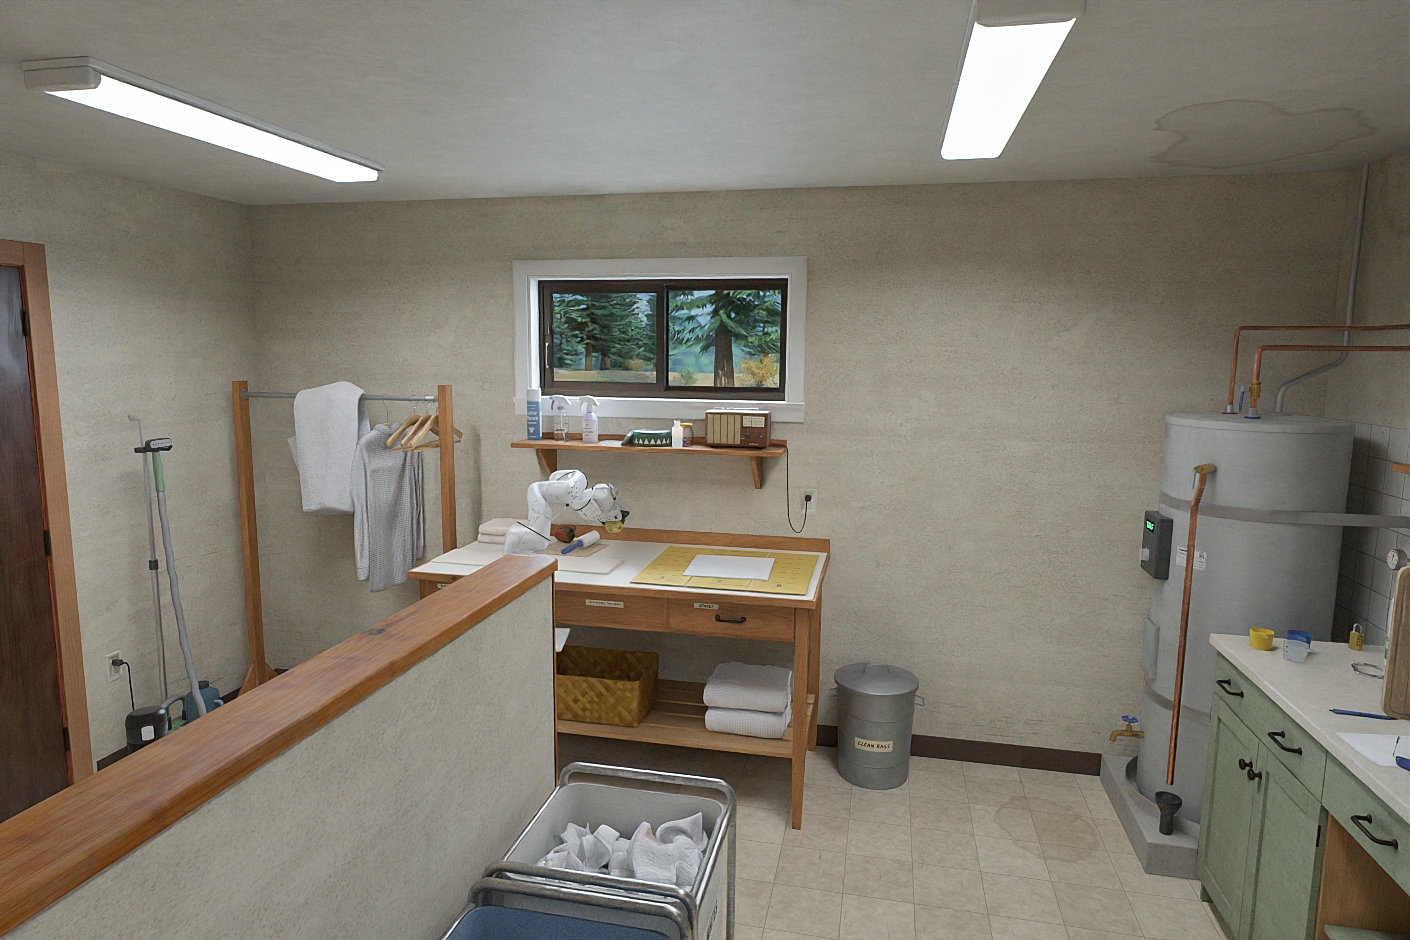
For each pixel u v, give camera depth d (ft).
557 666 12.245
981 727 12.057
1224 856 8.469
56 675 10.661
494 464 13.176
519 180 11.298
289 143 8.808
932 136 8.778
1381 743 6.331
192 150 9.728
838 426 11.946
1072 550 11.478
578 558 11.547
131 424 11.580
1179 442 9.663
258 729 3.850
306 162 9.346
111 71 6.755
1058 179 10.901
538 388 12.506
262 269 13.618
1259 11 5.498
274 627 14.464
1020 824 10.555
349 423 12.486
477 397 13.091
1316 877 6.715
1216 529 9.289
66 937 2.890
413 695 4.998
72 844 2.953
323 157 9.340
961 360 11.472
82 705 10.966
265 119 8.361
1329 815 6.626
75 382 10.759
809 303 11.812
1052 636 11.681
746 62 6.568
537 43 6.200
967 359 11.453
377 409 13.495
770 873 9.520
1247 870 7.874
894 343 11.633
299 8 5.597
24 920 2.703
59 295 10.508
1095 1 5.366
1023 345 11.276
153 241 11.812
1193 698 9.614
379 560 12.415
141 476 11.768
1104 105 7.620
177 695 11.882
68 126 8.703
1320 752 6.669
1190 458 9.502
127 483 11.555
